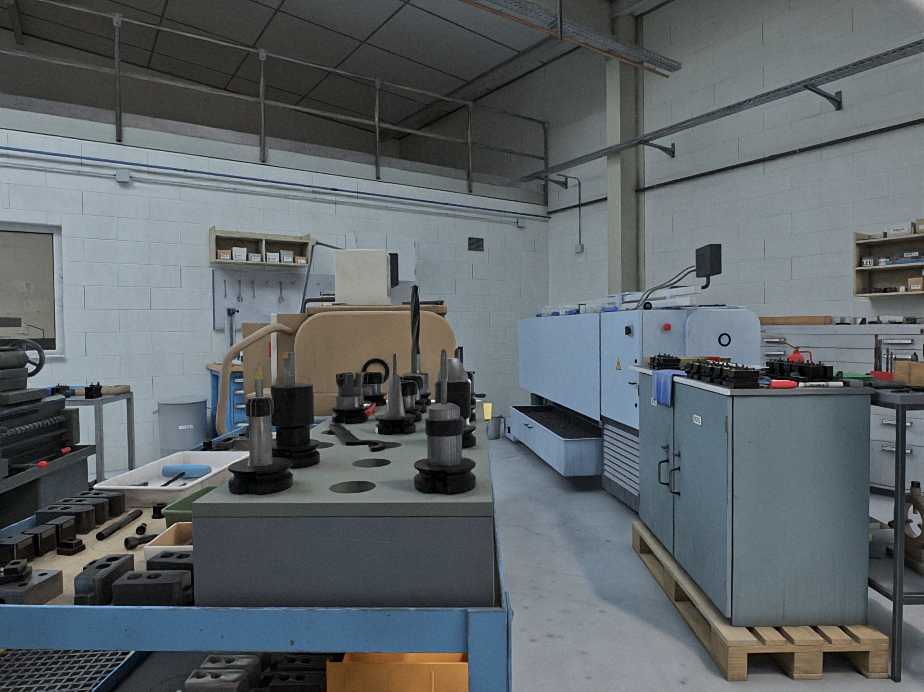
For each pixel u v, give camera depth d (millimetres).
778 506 1984
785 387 1969
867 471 1975
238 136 5489
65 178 4723
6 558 658
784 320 4516
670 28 6061
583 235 7187
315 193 5922
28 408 2621
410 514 535
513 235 7386
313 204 5912
